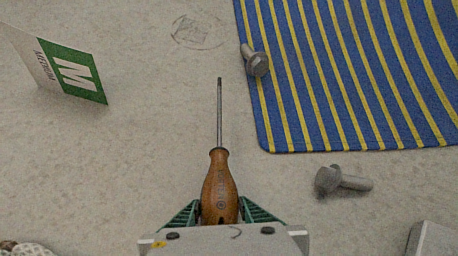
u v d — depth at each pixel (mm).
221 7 390
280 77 333
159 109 310
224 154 257
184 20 376
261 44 356
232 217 229
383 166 289
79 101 310
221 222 234
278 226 129
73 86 299
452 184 282
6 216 251
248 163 284
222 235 124
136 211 257
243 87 328
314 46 358
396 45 359
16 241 223
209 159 285
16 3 367
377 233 257
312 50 355
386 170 287
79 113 303
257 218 187
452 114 314
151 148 288
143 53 346
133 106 310
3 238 242
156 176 274
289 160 288
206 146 291
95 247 242
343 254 248
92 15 371
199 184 272
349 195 273
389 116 313
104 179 270
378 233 257
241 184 274
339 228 258
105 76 327
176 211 259
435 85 331
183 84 327
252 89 323
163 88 323
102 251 241
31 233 245
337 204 268
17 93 311
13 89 313
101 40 353
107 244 243
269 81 329
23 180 266
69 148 283
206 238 123
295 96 321
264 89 323
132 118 303
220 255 105
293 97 320
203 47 355
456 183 282
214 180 238
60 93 314
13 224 248
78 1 380
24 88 314
